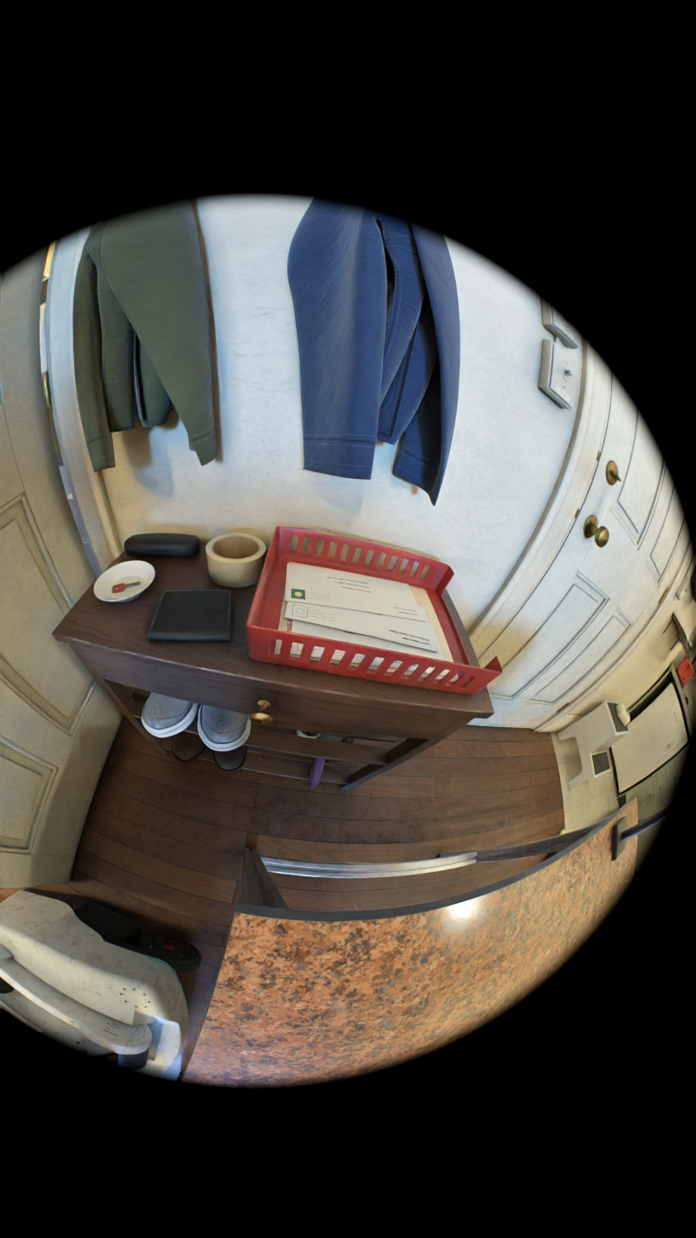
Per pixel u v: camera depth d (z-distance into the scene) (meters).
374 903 0.509
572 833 0.156
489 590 0.450
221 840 0.670
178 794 0.759
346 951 0.079
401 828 0.678
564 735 0.756
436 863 0.434
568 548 0.284
